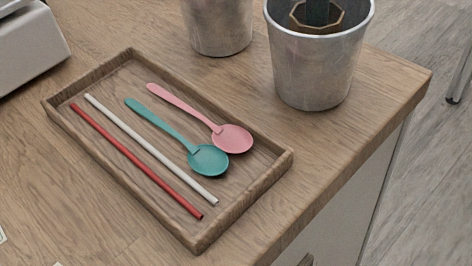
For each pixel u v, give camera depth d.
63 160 0.408
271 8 0.395
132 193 0.363
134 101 0.439
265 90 0.446
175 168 0.375
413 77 0.439
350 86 0.439
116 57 0.474
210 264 0.326
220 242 0.337
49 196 0.381
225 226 0.338
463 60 1.470
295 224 0.352
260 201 0.358
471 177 1.399
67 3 0.598
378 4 2.085
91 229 0.355
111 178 0.388
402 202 1.361
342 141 0.393
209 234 0.323
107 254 0.339
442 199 1.355
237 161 0.381
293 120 0.415
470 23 1.925
